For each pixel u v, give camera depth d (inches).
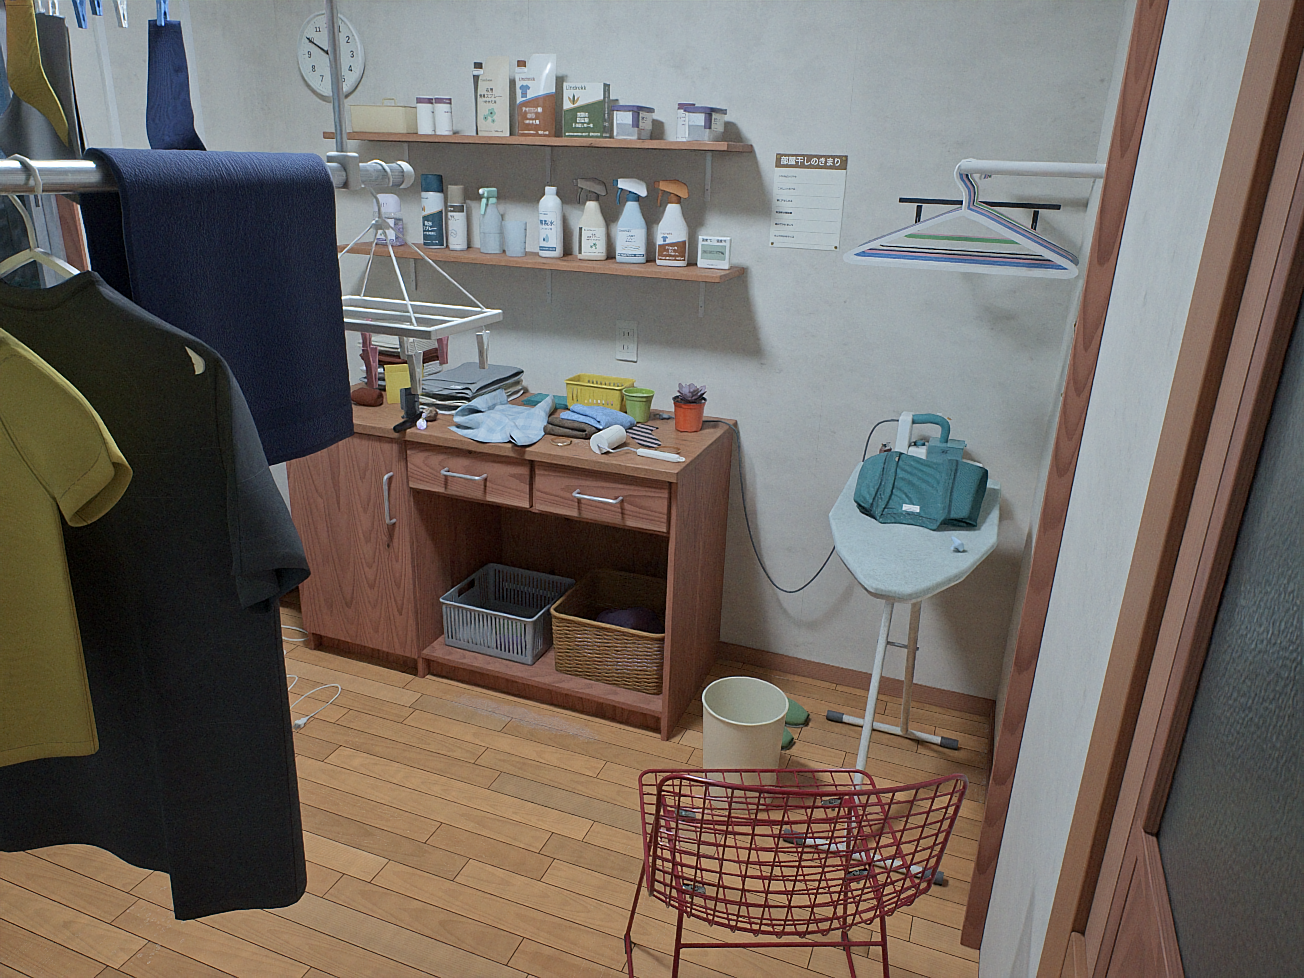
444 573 110.28
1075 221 87.19
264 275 44.71
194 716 38.37
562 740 98.71
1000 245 90.17
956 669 105.31
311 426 49.08
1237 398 20.22
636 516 91.10
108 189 37.23
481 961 71.39
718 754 86.87
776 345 101.41
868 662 109.08
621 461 89.71
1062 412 59.27
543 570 121.72
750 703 92.57
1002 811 69.41
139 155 38.09
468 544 114.60
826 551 106.71
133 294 38.33
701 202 99.61
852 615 107.98
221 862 40.93
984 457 96.93
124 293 40.04
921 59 87.75
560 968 71.01
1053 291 89.71
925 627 105.13
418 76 107.17
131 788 42.43
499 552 122.61
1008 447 95.73
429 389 102.94
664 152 99.41
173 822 39.51
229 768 39.58
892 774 94.99
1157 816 21.67
